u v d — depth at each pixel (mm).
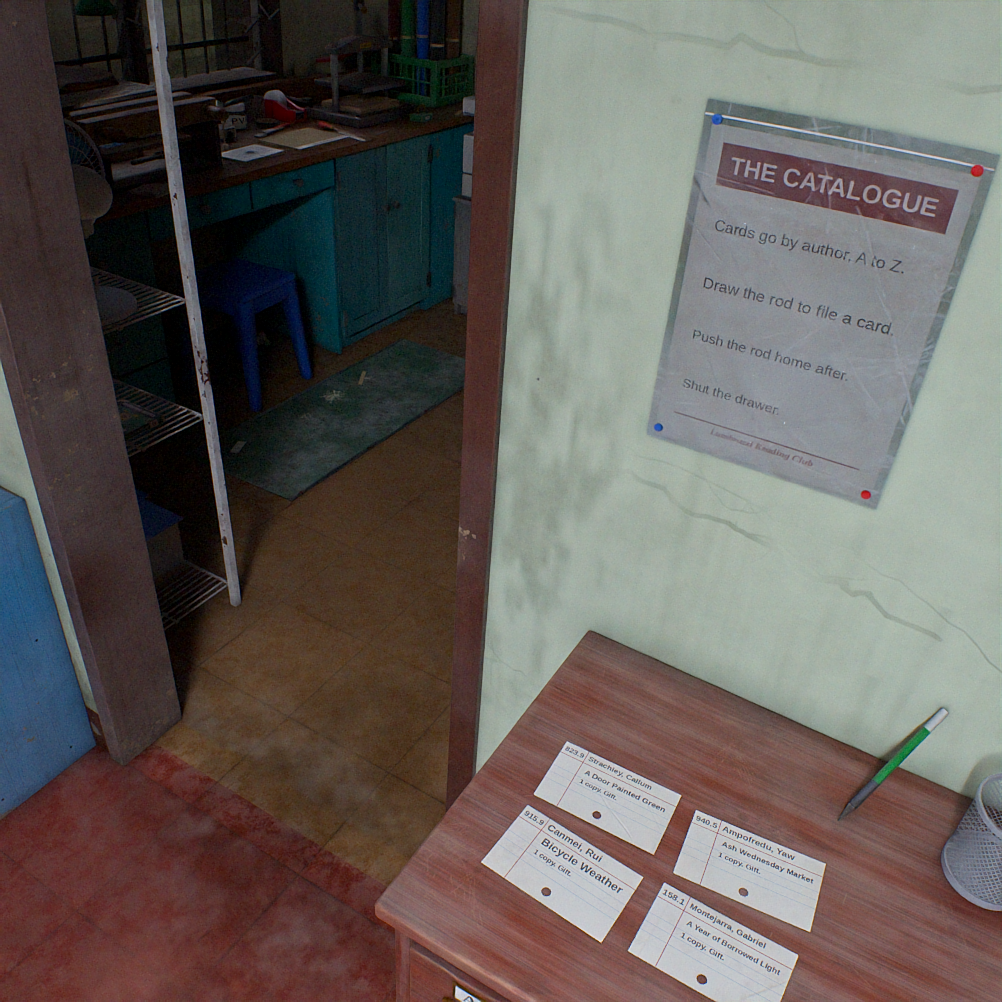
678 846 837
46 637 1825
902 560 827
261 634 2390
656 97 745
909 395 753
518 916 770
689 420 868
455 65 4027
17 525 1673
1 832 1851
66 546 1665
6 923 1689
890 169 678
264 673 2276
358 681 2273
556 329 901
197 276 3256
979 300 691
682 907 785
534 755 912
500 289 901
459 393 3601
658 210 789
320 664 2313
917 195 676
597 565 1022
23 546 1701
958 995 731
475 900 779
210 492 2912
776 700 980
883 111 664
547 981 725
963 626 826
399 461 3145
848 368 766
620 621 1045
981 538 779
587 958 743
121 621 1854
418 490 3002
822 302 751
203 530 2744
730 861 826
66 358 1527
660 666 1029
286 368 3673
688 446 886
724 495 891
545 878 799
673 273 809
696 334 822
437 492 3000
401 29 3992
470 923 761
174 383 3500
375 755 2087
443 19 3889
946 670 856
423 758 2089
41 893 1748
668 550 960
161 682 2028
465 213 3956
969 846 852
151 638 1950
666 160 765
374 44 3668
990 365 709
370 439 3249
